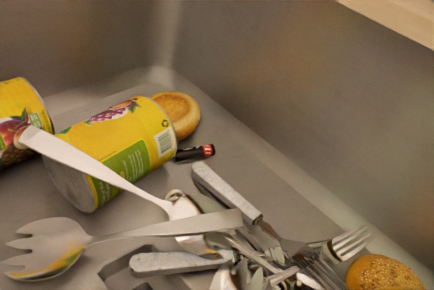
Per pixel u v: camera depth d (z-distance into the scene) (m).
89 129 0.303
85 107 0.426
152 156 0.332
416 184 0.316
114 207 0.339
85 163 0.278
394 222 0.345
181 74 0.486
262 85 0.398
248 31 0.384
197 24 0.434
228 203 0.352
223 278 0.275
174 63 0.487
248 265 0.318
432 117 0.287
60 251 0.289
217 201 0.361
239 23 0.389
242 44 0.396
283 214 0.372
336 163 0.367
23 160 0.356
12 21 0.333
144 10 0.433
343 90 0.332
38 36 0.359
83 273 0.289
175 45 0.470
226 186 0.361
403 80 0.292
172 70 0.490
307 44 0.341
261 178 0.402
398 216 0.340
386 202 0.343
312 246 0.350
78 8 0.372
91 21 0.392
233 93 0.434
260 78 0.396
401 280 0.301
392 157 0.323
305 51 0.345
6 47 0.342
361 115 0.329
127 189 0.288
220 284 0.271
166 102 0.409
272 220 0.363
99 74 0.440
